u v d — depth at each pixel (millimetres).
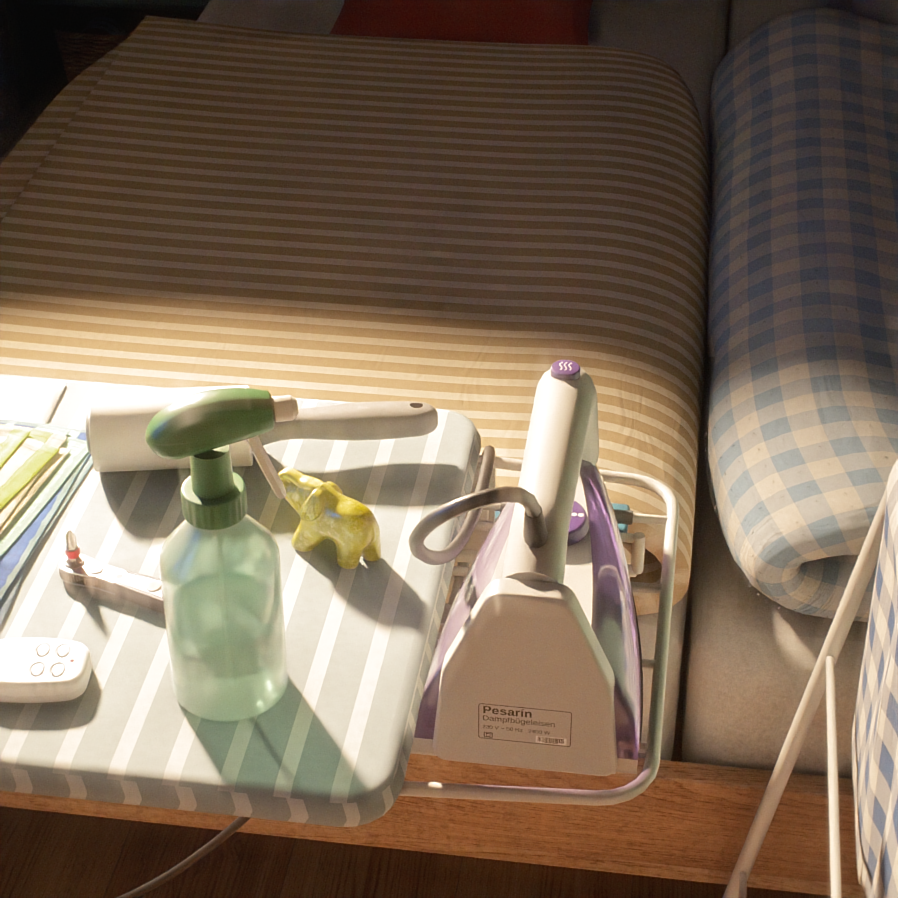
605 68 2375
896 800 1235
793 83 2254
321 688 1065
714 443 1769
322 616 1117
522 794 1020
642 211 2079
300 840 2163
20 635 1106
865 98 2229
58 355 1843
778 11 2826
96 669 1081
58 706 1056
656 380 1820
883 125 2184
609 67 2378
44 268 1979
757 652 1679
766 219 2016
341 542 1140
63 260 1993
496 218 2066
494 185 2129
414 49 2434
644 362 1839
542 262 1983
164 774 1013
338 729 1038
